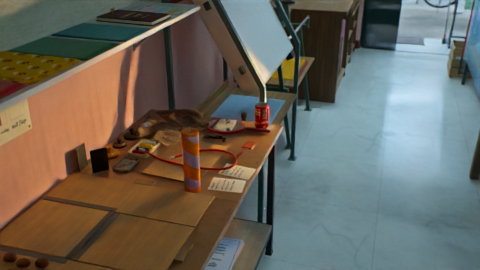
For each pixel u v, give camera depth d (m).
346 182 3.364
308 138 3.978
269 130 2.302
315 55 4.525
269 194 2.509
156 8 2.145
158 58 2.575
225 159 2.073
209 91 3.385
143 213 1.690
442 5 8.504
